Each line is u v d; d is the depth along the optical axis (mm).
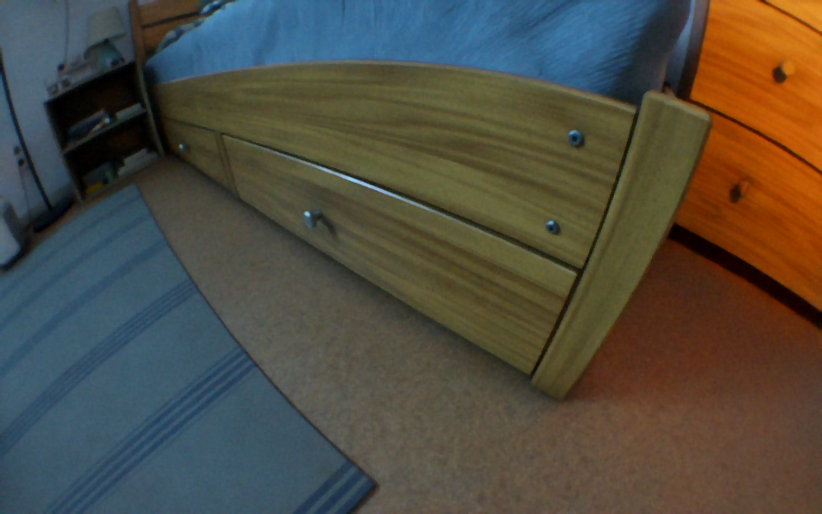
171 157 1080
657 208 188
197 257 567
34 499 150
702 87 396
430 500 284
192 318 442
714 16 298
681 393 359
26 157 570
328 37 317
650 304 493
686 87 487
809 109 250
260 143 505
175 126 869
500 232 300
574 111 196
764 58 273
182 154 962
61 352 347
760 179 395
